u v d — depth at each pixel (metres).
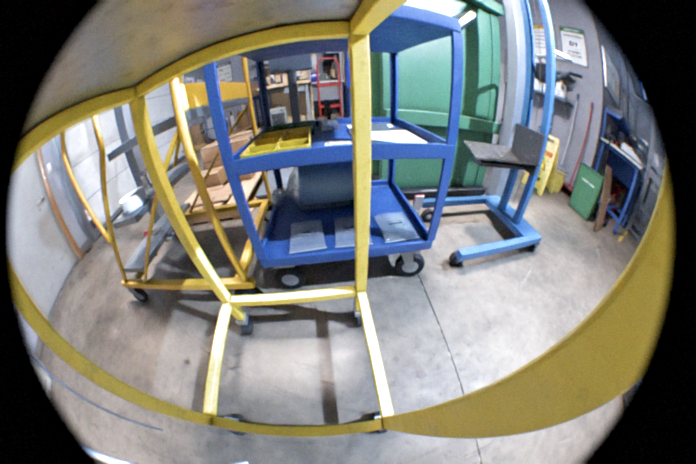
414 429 0.131
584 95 0.738
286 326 0.693
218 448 0.309
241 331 0.669
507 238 0.973
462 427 0.064
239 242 1.080
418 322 0.673
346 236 0.761
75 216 0.900
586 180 0.944
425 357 0.567
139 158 0.823
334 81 2.881
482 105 0.983
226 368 0.547
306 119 3.252
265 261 0.650
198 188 0.430
